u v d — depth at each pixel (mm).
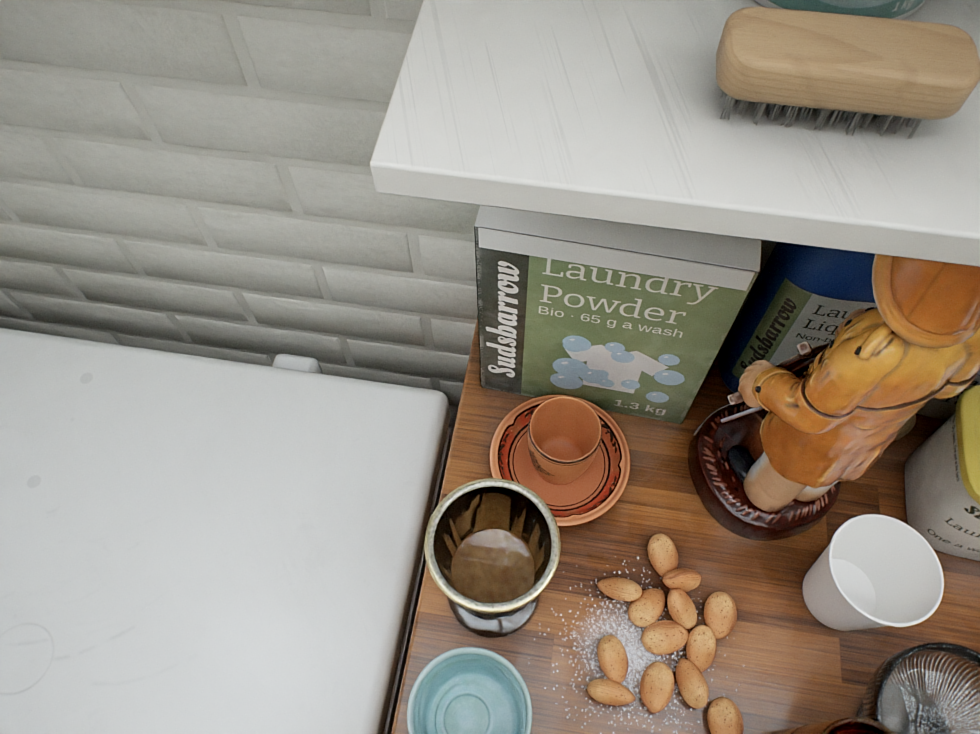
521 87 319
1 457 740
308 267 802
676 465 671
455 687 572
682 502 654
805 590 607
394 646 661
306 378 784
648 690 568
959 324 389
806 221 287
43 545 697
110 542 698
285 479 728
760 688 580
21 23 573
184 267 841
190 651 651
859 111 288
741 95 290
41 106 650
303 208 714
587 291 541
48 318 1008
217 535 701
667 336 570
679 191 290
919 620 518
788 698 577
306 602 671
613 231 500
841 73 276
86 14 556
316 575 683
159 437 751
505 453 666
